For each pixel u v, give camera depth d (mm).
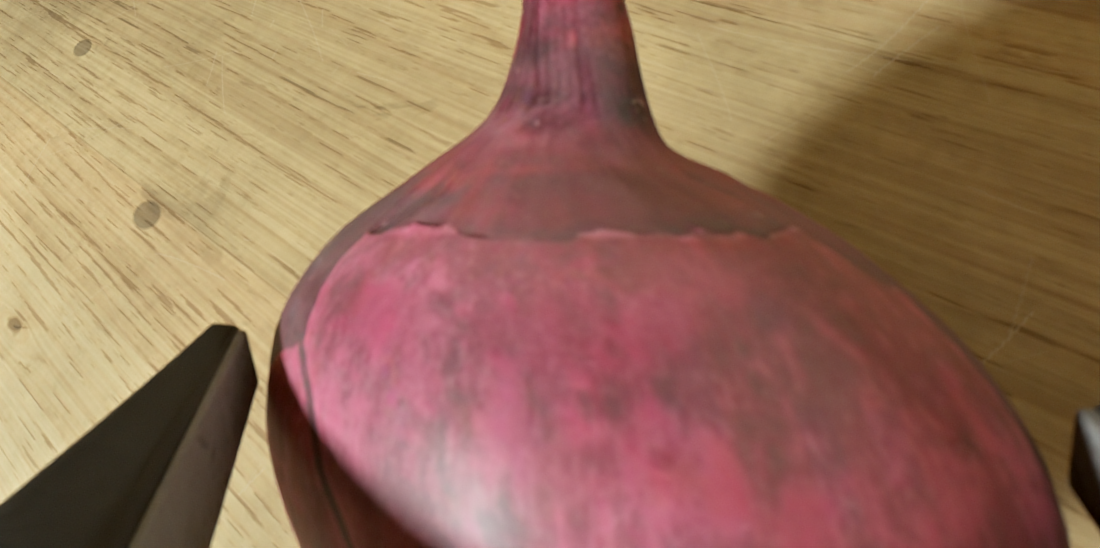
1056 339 130
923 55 163
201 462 86
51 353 224
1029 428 126
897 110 160
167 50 274
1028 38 156
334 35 242
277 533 169
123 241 235
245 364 100
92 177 256
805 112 168
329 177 214
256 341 197
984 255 141
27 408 217
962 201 147
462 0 227
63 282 237
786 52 177
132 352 212
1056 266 135
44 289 239
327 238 204
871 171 156
